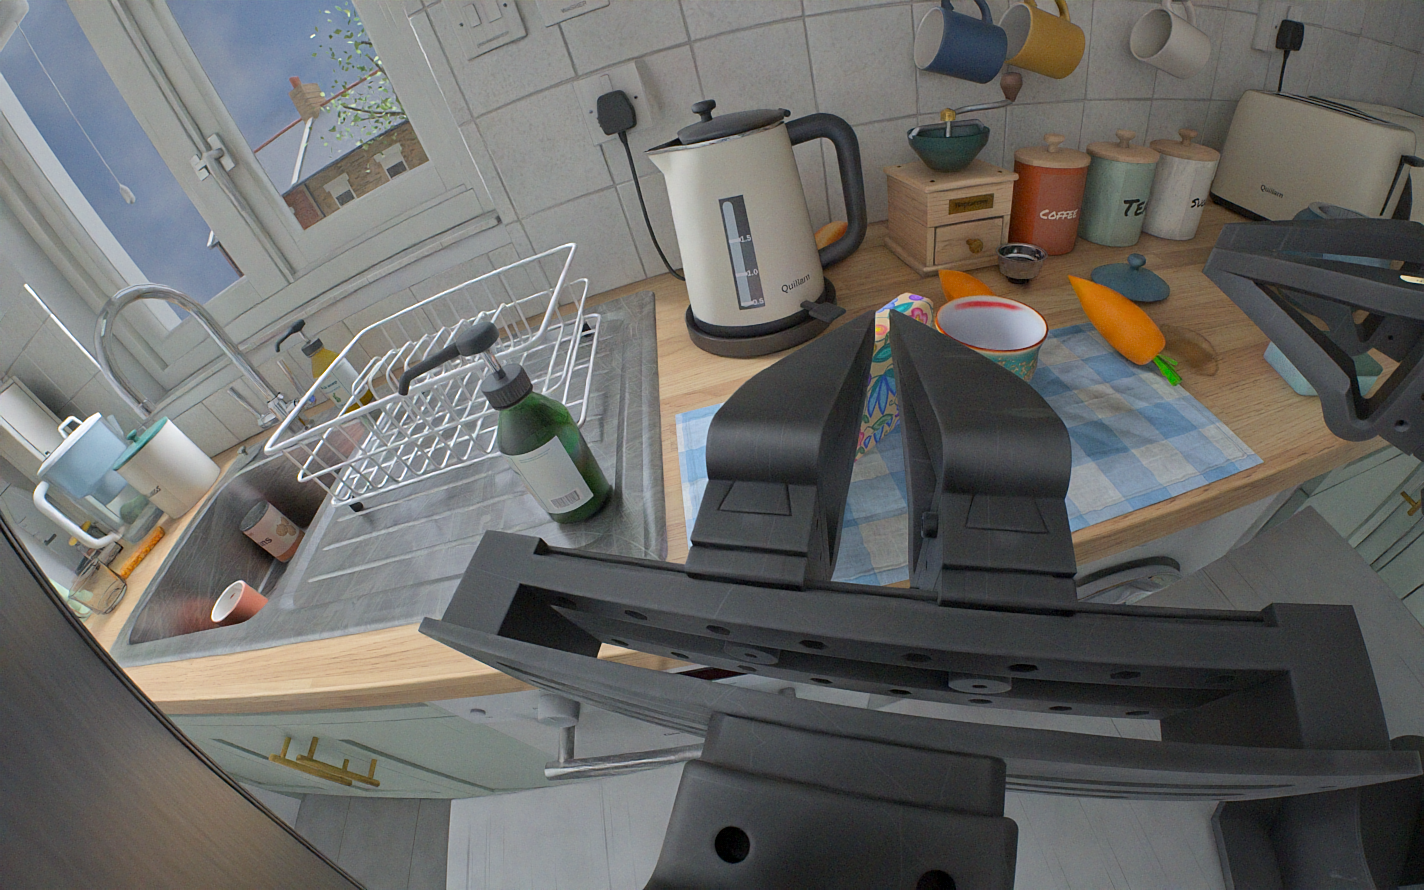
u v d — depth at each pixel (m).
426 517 0.449
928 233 0.483
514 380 0.304
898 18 0.459
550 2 0.420
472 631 0.066
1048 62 0.422
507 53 0.461
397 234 0.672
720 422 0.078
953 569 0.062
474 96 0.492
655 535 0.350
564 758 0.456
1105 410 0.319
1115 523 0.259
